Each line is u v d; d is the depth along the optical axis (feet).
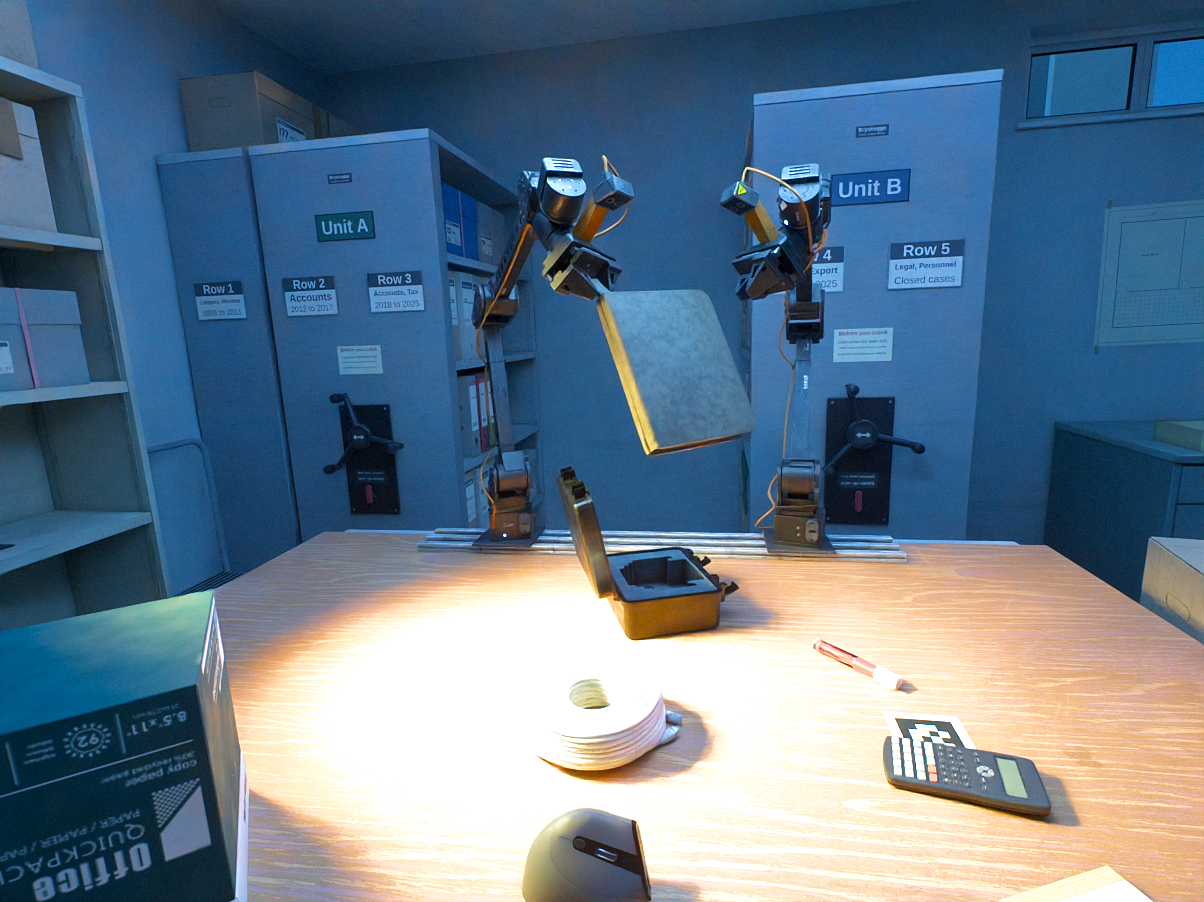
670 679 2.868
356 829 2.054
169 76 7.355
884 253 5.951
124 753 1.469
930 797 2.103
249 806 2.173
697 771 2.266
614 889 1.711
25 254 5.499
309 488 7.614
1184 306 8.667
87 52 6.397
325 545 4.931
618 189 2.710
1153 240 8.584
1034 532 9.625
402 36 9.022
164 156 7.097
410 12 8.366
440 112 10.000
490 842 1.982
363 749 2.454
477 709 2.691
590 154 9.711
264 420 7.540
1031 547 4.347
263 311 7.260
